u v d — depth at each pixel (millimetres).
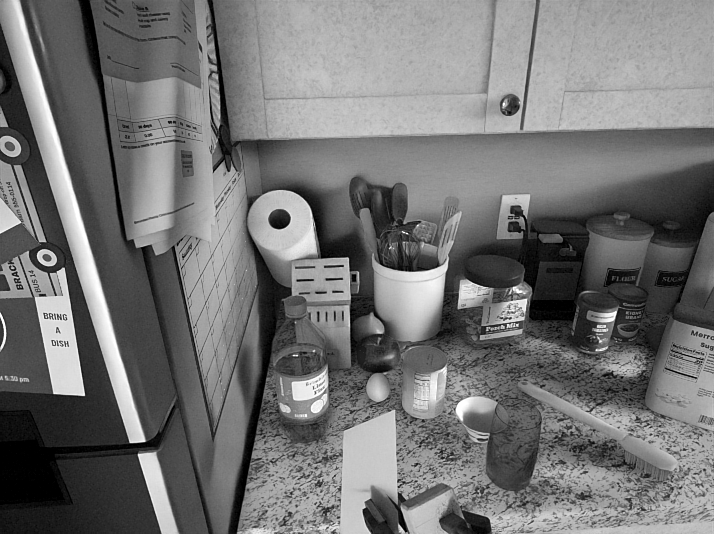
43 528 442
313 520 636
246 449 774
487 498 662
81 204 309
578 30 677
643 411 812
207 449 554
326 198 1093
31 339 349
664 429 774
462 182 1093
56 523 440
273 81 686
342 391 875
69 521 441
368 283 1196
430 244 1066
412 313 984
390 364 898
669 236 1058
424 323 1001
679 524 715
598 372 911
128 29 374
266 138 733
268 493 676
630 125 732
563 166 1089
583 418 762
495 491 672
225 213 688
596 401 837
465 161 1072
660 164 1098
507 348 989
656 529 718
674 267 1051
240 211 797
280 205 858
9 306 336
